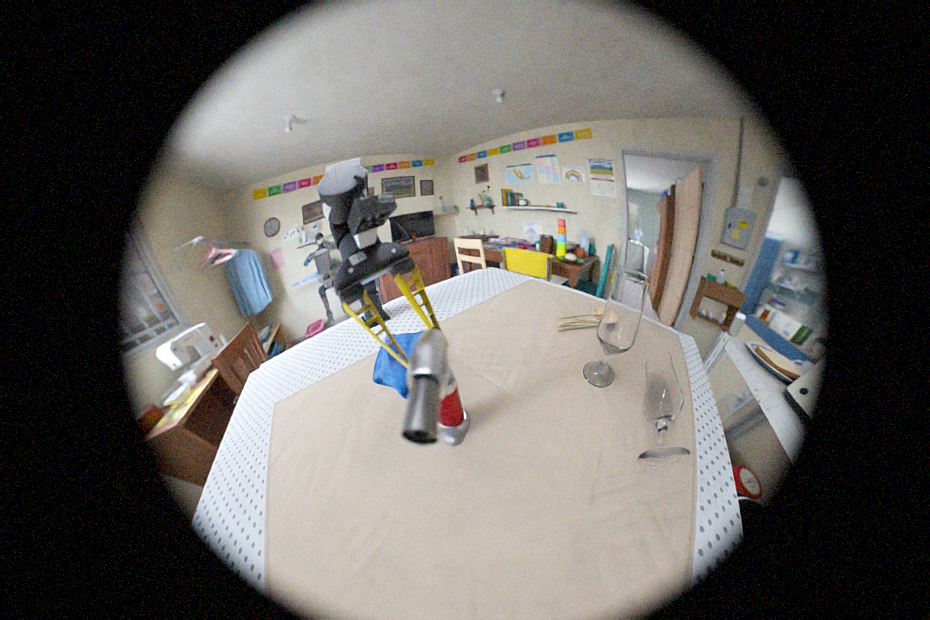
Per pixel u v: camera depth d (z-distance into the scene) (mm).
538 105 754
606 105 461
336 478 111
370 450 170
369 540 51
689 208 642
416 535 70
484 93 658
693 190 491
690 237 723
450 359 352
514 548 56
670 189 954
